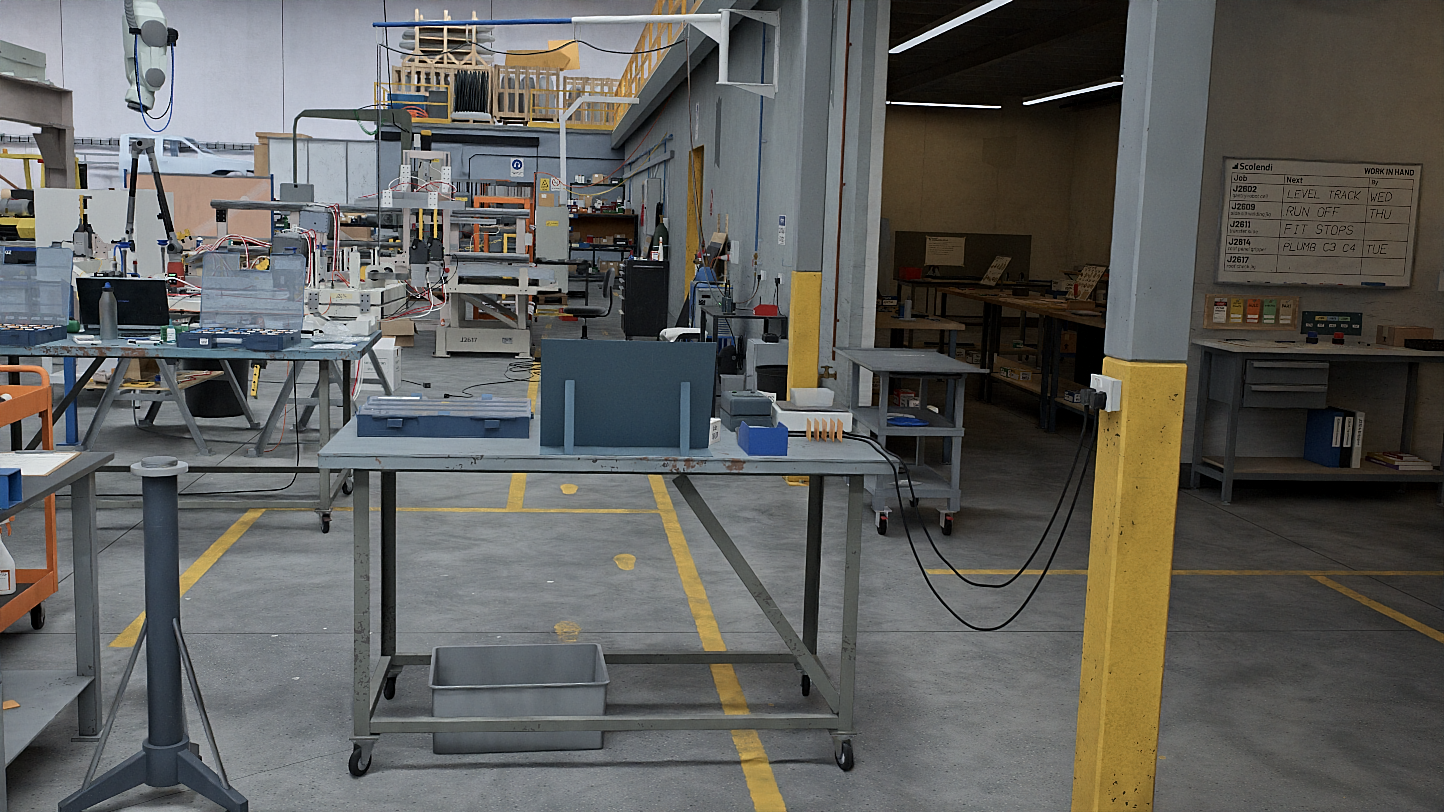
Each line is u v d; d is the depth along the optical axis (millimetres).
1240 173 7778
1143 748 3287
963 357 12640
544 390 3557
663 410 3619
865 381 7888
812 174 7533
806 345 7662
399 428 3712
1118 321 3204
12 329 6027
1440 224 7977
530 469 3513
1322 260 7903
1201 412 7887
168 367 8082
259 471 7008
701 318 10714
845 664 3740
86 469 3575
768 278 10905
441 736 3780
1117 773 3289
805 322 7643
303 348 6127
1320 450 7799
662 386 3582
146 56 11287
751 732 4026
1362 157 7868
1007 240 14752
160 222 10098
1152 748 3290
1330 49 7759
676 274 19528
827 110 7493
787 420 3984
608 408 3601
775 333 10506
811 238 7581
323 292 8020
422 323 15176
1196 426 7915
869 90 7659
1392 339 7787
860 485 3675
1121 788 3296
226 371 9027
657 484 7628
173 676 3378
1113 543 3214
